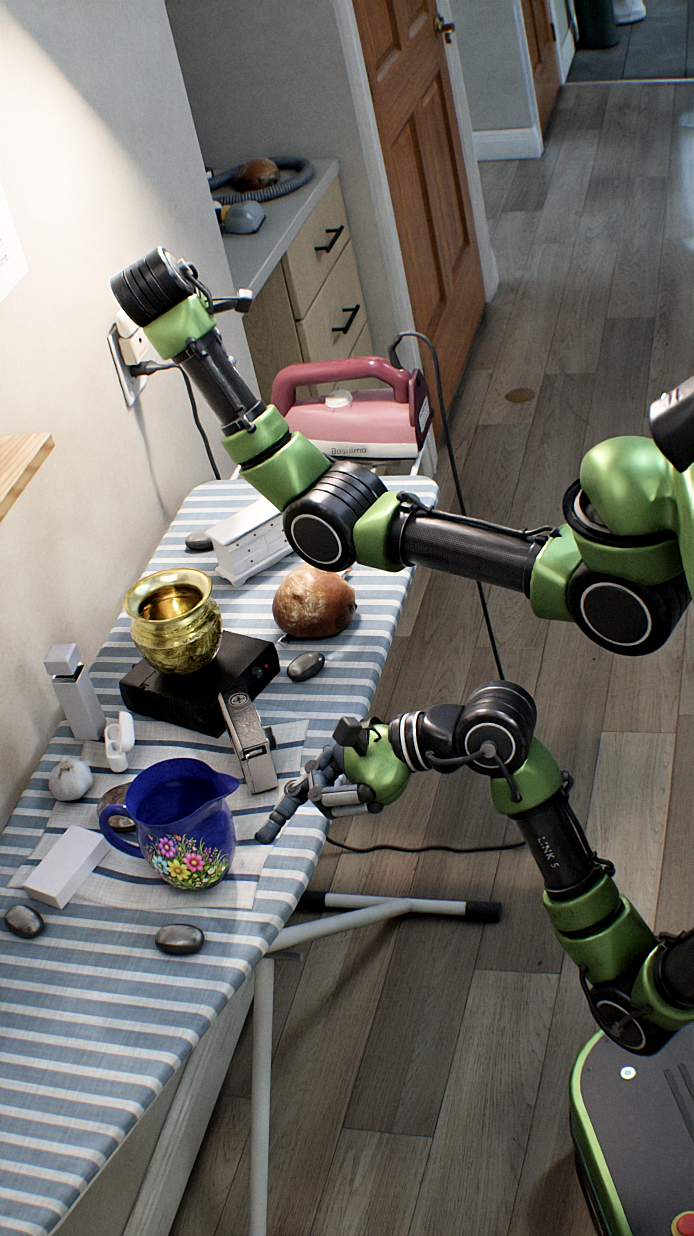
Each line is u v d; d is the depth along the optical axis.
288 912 1.415
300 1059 2.288
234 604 1.832
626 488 1.332
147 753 1.632
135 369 1.946
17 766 1.684
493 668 2.984
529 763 1.350
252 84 3.006
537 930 2.412
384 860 2.614
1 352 1.631
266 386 2.997
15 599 1.678
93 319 1.855
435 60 3.729
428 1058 2.242
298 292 2.848
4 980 1.393
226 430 1.622
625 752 2.711
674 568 1.365
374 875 2.589
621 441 1.367
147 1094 1.257
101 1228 1.864
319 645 1.731
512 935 2.414
